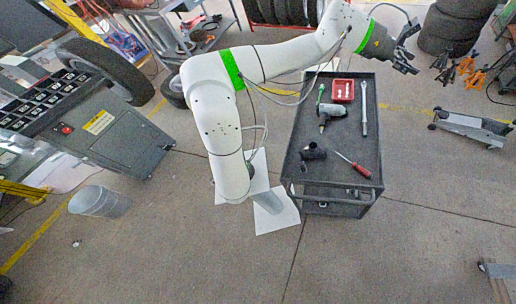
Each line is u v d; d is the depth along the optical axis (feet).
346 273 4.621
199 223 5.491
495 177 5.665
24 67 4.532
